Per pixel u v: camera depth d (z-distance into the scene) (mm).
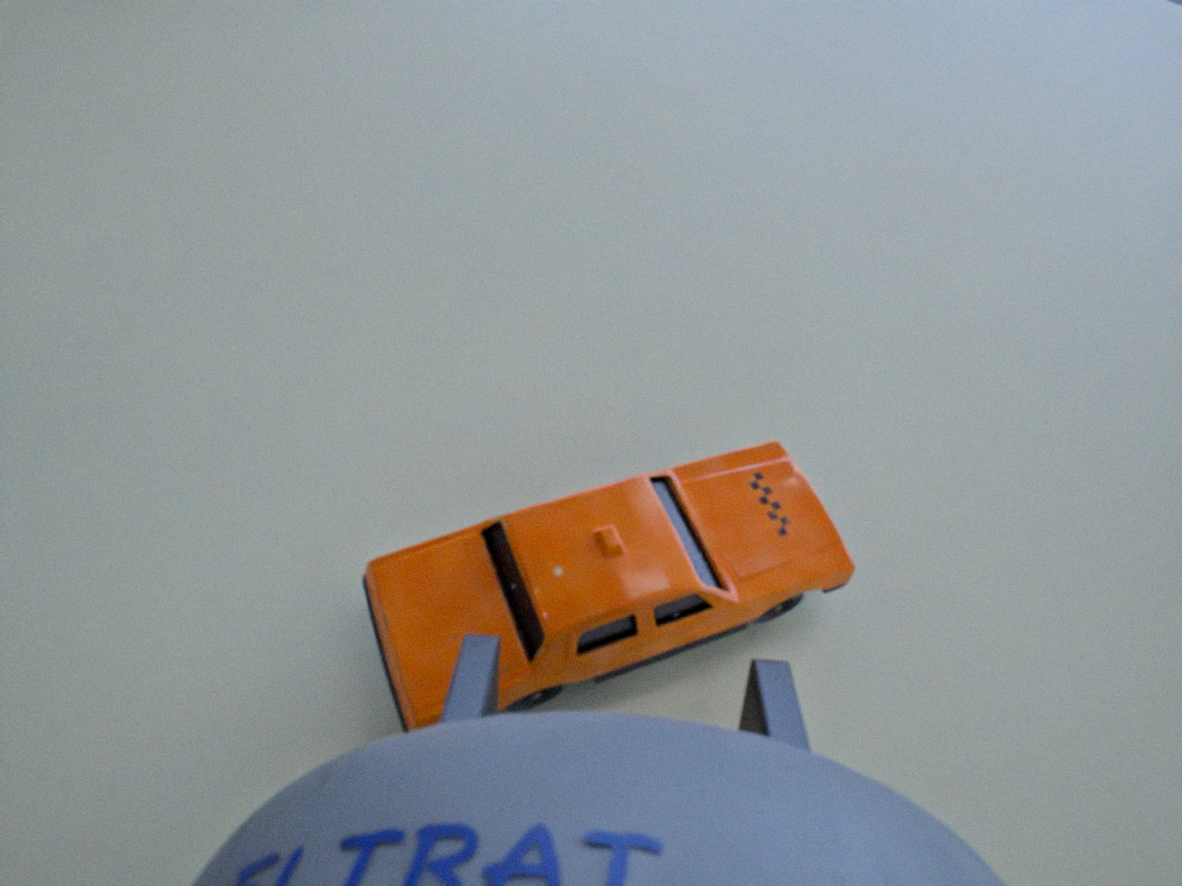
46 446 148
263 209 187
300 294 174
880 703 138
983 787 132
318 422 157
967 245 205
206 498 146
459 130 209
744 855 57
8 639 129
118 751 122
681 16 250
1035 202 217
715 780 63
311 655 133
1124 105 248
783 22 254
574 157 208
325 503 148
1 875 112
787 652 141
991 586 153
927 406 175
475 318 175
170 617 134
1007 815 130
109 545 139
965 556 155
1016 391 180
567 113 218
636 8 249
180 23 222
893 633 145
